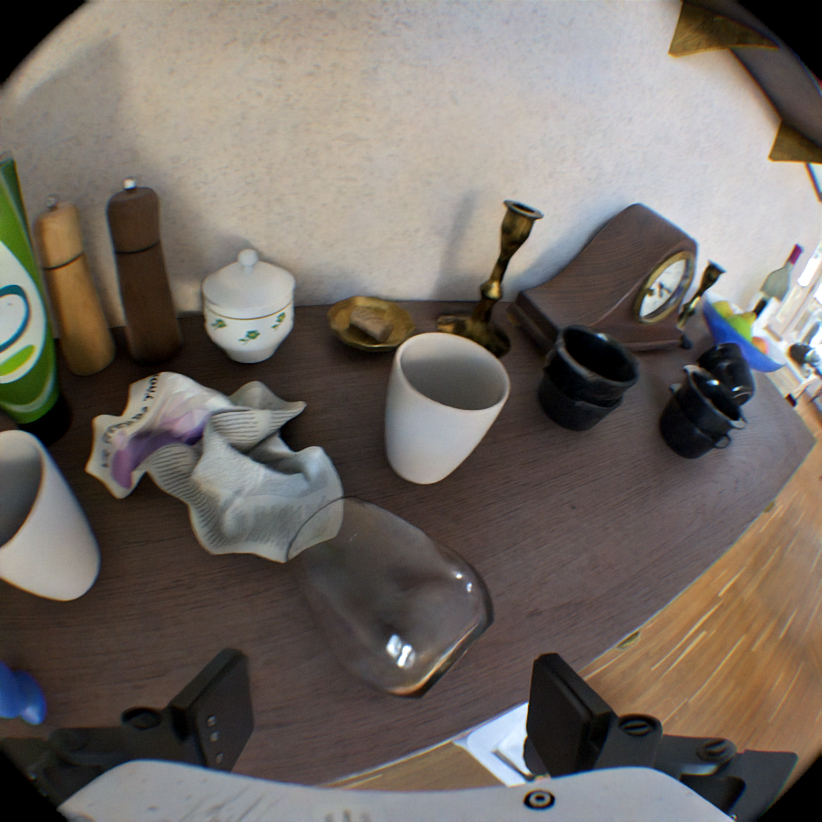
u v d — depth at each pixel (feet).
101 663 0.549
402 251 1.514
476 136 1.216
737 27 0.538
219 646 0.665
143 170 0.885
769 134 1.435
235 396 1.083
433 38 0.879
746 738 2.595
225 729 0.252
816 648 3.516
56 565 0.494
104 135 0.730
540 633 0.833
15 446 0.515
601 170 1.480
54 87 0.484
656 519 1.147
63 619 0.571
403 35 0.849
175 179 0.959
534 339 1.614
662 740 0.193
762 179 1.775
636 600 0.932
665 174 1.584
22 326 0.610
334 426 1.119
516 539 0.999
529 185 1.452
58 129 0.614
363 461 1.062
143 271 0.889
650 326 1.733
